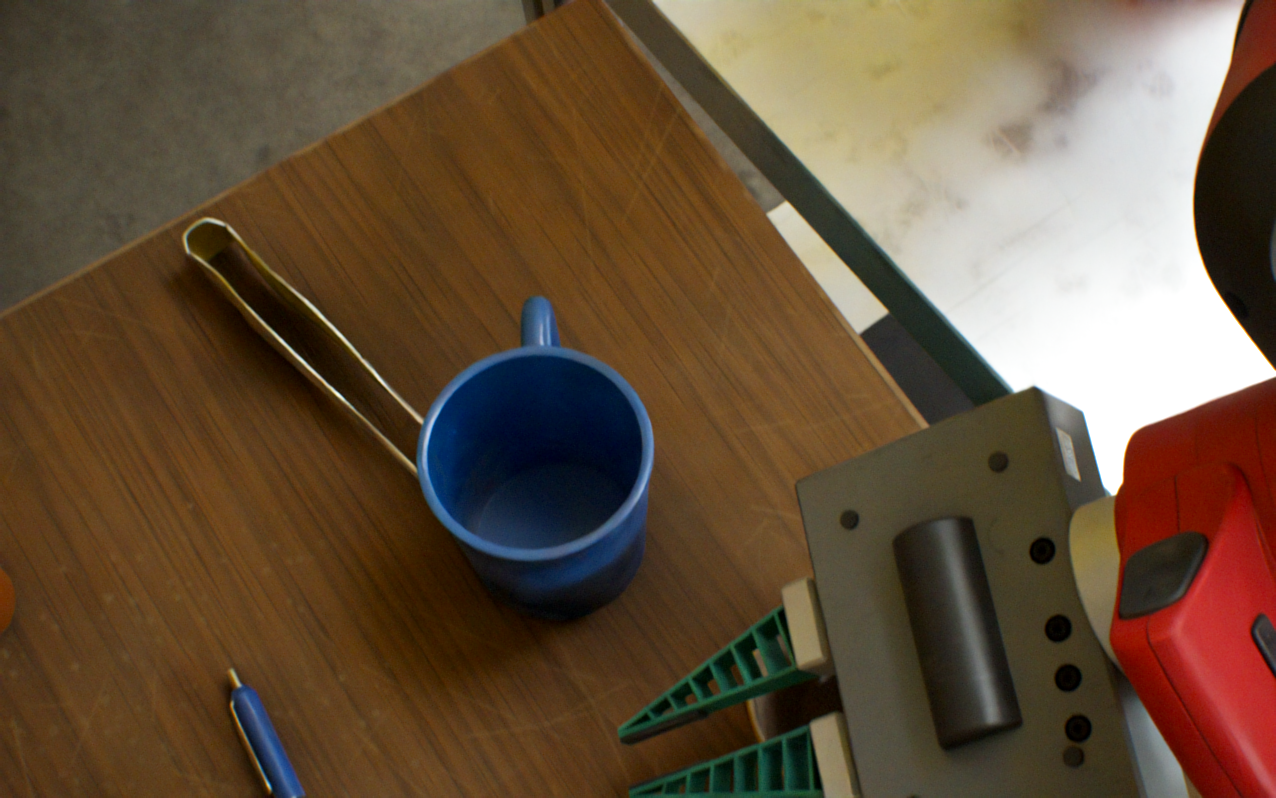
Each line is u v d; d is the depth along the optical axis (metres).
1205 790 0.614
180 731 0.874
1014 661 0.688
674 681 0.870
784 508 0.895
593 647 0.878
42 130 1.930
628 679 0.872
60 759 0.873
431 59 1.937
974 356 1.037
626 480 0.886
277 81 1.937
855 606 0.722
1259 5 0.659
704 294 0.934
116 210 1.897
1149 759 0.669
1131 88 1.082
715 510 0.897
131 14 1.971
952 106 1.084
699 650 0.875
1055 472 0.693
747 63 1.100
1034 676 0.683
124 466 0.919
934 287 1.048
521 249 0.947
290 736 0.871
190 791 0.865
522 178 0.960
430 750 0.865
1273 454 0.629
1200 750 0.606
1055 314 1.039
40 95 1.944
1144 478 0.651
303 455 0.916
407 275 0.945
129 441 0.923
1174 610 0.599
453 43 1.942
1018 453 0.701
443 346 0.931
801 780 0.743
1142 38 1.092
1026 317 1.039
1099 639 0.669
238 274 0.950
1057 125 1.077
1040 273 1.047
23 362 0.939
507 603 0.879
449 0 1.959
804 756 0.747
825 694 0.854
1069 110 1.079
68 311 0.947
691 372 0.921
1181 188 1.060
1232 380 1.021
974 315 1.041
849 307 1.656
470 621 0.885
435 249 0.949
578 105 0.972
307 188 0.964
